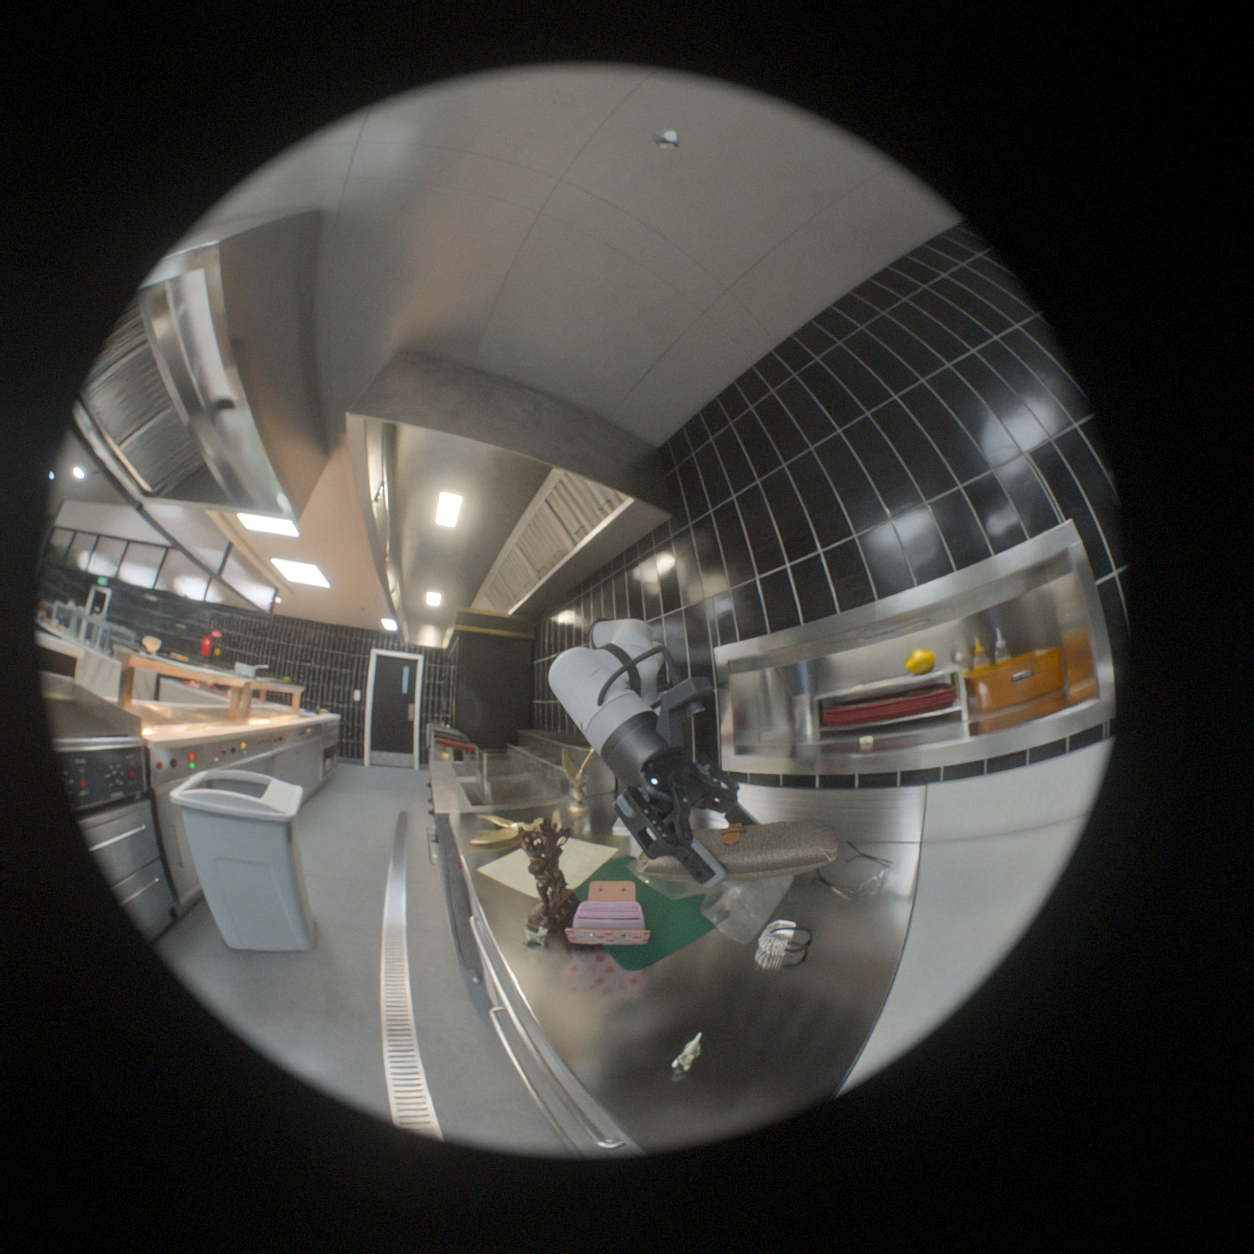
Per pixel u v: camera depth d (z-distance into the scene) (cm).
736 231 30.1
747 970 15.1
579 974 19.3
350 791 243.6
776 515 70.9
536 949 24.2
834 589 54.9
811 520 61.1
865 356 38.4
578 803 89.5
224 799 40.7
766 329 59.8
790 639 63.3
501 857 53.0
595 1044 8.0
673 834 17.3
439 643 362.0
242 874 32.2
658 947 23.5
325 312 41.3
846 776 43.2
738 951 19.1
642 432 114.8
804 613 61.6
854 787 40.6
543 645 210.3
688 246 38.7
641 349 76.7
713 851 16.8
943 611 36.6
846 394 47.2
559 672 34.0
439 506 151.6
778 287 43.5
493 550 211.4
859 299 31.7
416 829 196.7
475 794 117.0
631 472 104.6
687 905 32.7
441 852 71.2
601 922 24.8
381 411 59.0
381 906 85.2
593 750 99.2
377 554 128.6
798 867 12.2
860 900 18.0
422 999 35.6
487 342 71.7
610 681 28.9
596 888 38.2
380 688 429.3
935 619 38.5
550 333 71.0
